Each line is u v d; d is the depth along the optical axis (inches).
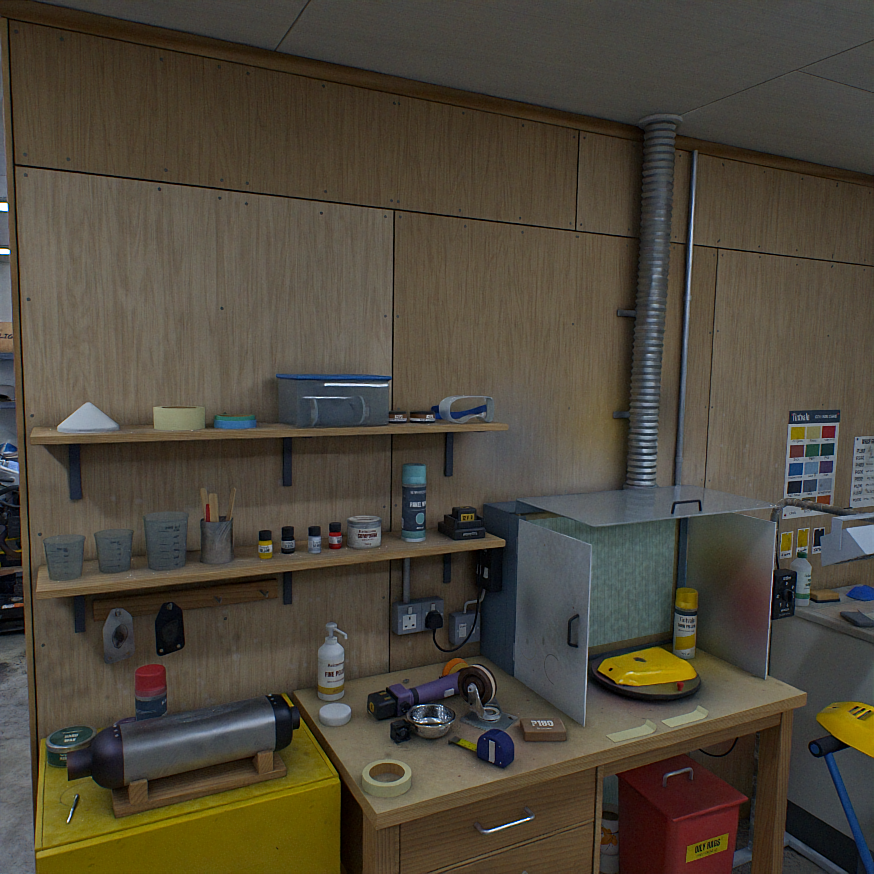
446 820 62.34
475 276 84.40
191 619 73.79
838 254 112.21
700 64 73.45
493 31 66.89
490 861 64.89
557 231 88.83
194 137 69.42
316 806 61.55
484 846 64.42
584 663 71.28
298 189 74.31
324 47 70.95
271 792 60.54
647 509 90.30
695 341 100.74
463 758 65.94
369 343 79.40
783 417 110.30
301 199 74.96
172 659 73.34
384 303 79.71
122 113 66.50
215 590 73.80
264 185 72.76
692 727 72.86
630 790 85.06
